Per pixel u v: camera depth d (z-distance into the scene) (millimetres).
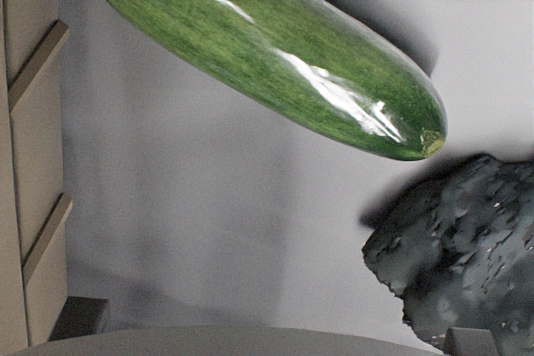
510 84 256
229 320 337
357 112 237
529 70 252
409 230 276
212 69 235
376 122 238
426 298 269
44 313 301
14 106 227
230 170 294
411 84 239
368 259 288
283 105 239
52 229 281
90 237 325
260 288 324
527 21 243
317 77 232
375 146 243
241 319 335
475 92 260
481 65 254
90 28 272
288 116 242
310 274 315
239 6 226
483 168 268
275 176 292
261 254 314
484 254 260
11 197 207
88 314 96
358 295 317
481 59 253
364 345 67
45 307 301
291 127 280
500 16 244
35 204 270
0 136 192
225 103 279
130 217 315
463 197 266
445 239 267
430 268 272
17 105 228
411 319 275
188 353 63
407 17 250
